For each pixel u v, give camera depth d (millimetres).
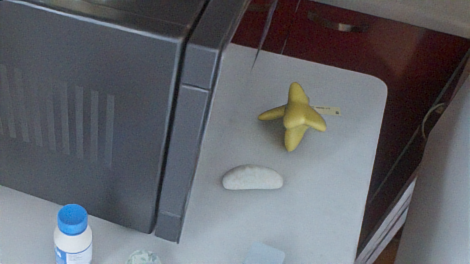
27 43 497
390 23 1490
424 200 964
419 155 1304
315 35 1604
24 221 676
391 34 1509
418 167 1202
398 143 1732
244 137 759
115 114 519
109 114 521
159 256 645
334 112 785
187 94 469
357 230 666
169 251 649
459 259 682
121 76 483
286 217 677
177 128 501
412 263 870
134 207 612
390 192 1483
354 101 799
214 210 684
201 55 436
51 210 686
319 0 1518
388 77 1597
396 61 1555
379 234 1352
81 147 572
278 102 799
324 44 1611
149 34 441
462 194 778
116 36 454
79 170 602
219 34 439
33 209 687
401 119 1671
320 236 660
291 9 1582
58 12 460
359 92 810
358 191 700
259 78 831
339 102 798
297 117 690
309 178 714
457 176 838
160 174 559
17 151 621
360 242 1544
